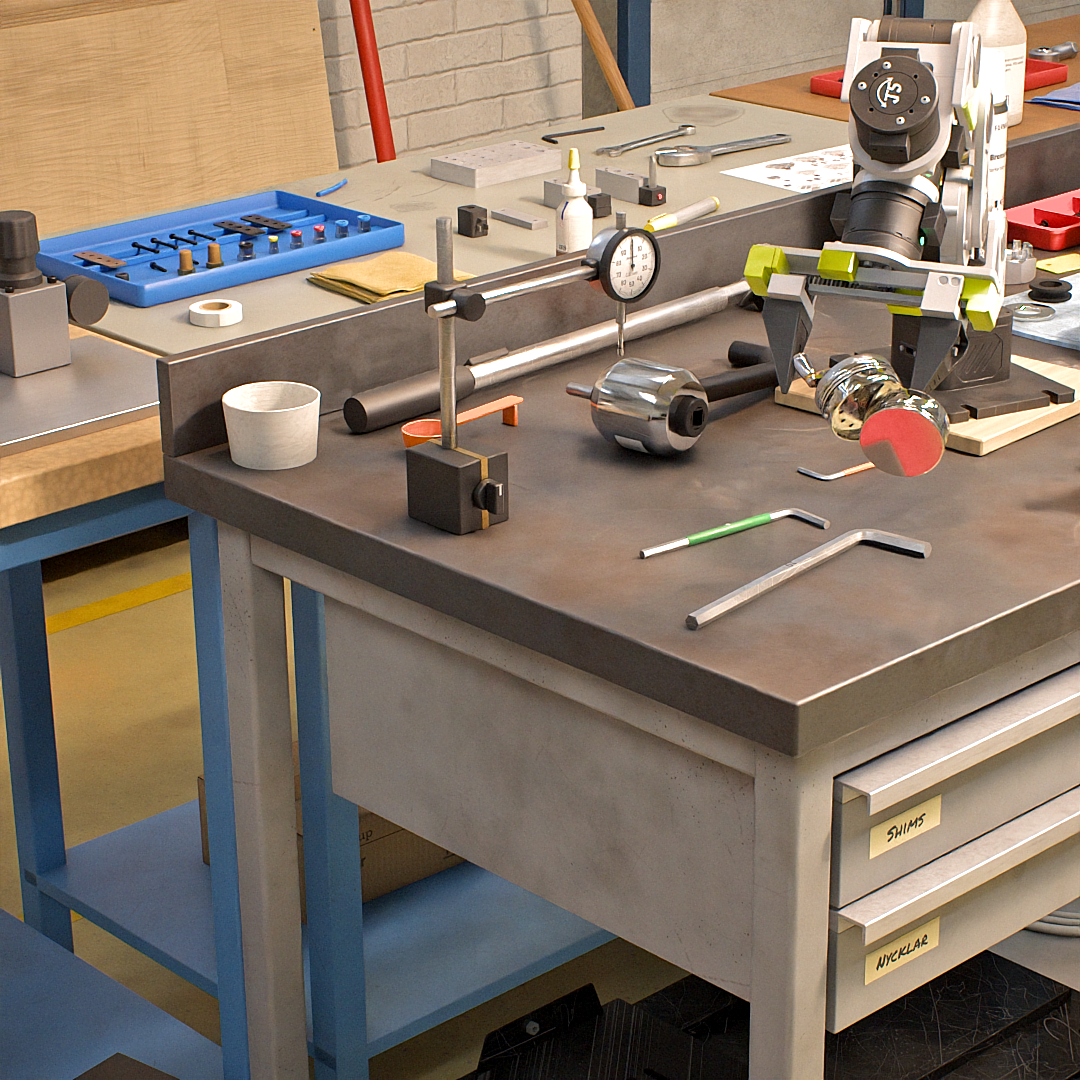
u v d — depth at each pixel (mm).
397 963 2804
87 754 3698
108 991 2757
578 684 1893
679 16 5911
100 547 4437
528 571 1899
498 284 2330
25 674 2910
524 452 2139
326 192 3031
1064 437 2159
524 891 2947
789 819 1762
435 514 1979
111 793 3584
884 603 1837
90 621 4141
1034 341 2407
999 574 1884
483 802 2088
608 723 1951
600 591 1863
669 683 1768
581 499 2036
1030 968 2741
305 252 2727
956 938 1940
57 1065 2626
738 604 1828
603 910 2013
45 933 3025
